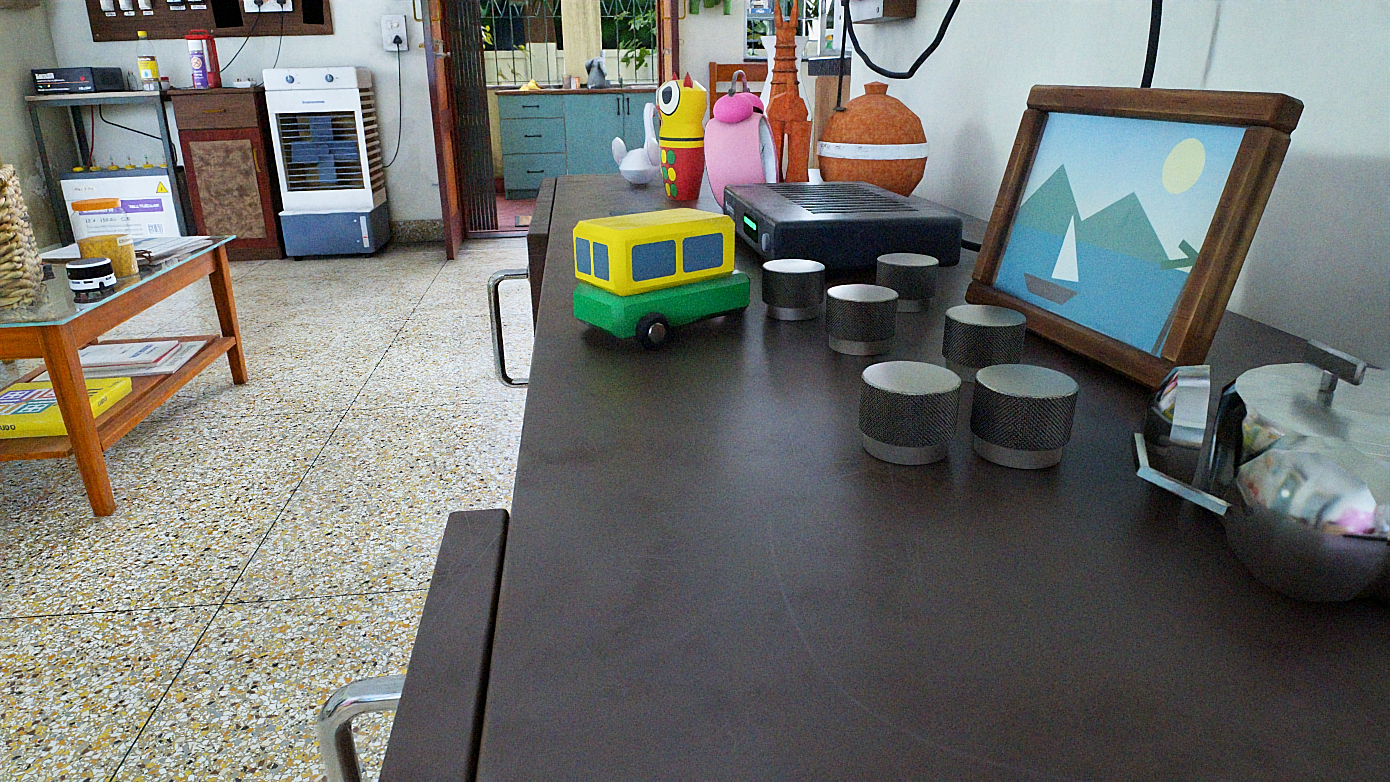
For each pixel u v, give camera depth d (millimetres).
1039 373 277
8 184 1594
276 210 4077
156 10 3972
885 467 271
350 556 1564
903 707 168
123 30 3979
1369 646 182
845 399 327
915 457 270
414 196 4474
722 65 4404
